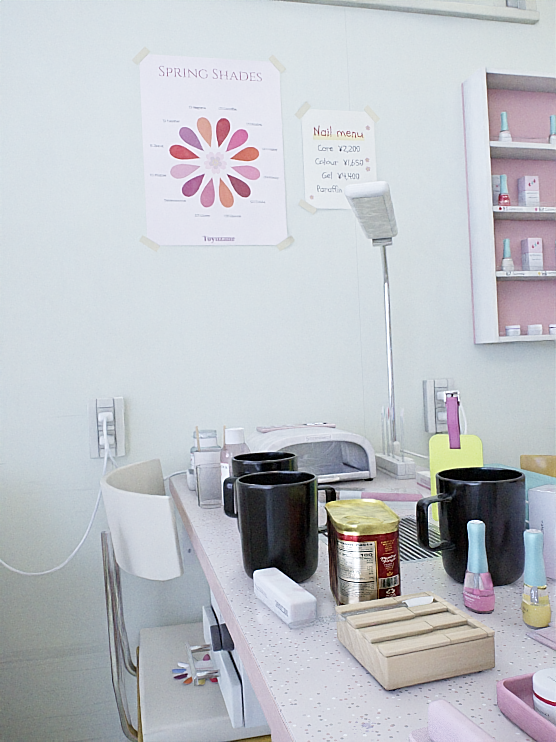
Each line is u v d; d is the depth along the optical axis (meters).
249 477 0.701
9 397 1.274
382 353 1.456
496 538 0.599
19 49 1.277
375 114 1.449
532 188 1.499
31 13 1.282
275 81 1.396
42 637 1.288
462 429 1.377
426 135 1.482
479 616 0.541
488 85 1.490
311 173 1.415
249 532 0.646
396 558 0.548
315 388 1.420
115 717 1.321
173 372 1.349
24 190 1.280
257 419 1.390
